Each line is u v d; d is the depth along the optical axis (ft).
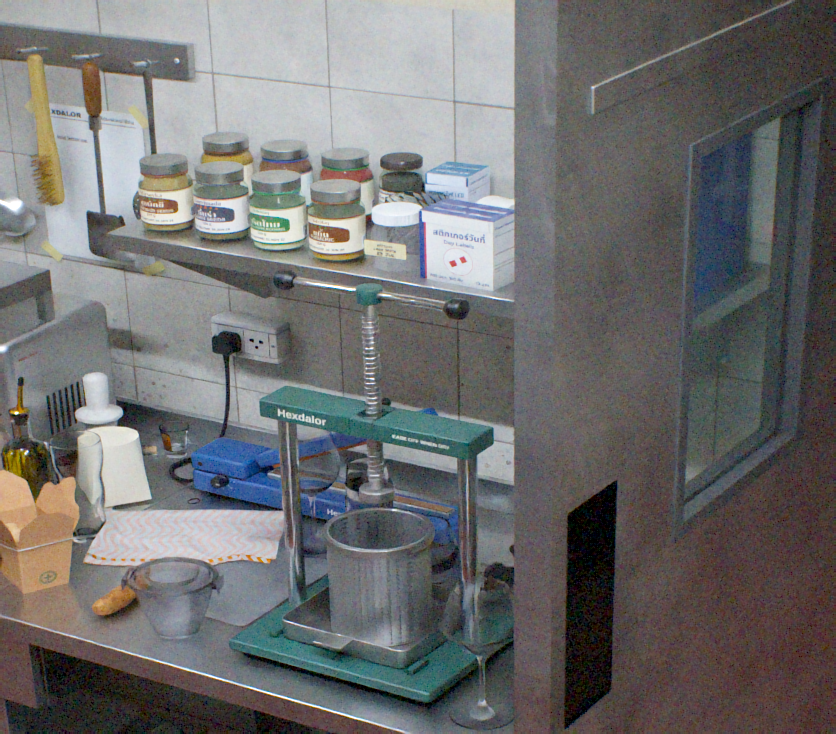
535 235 6.444
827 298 8.376
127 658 9.596
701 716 8.503
